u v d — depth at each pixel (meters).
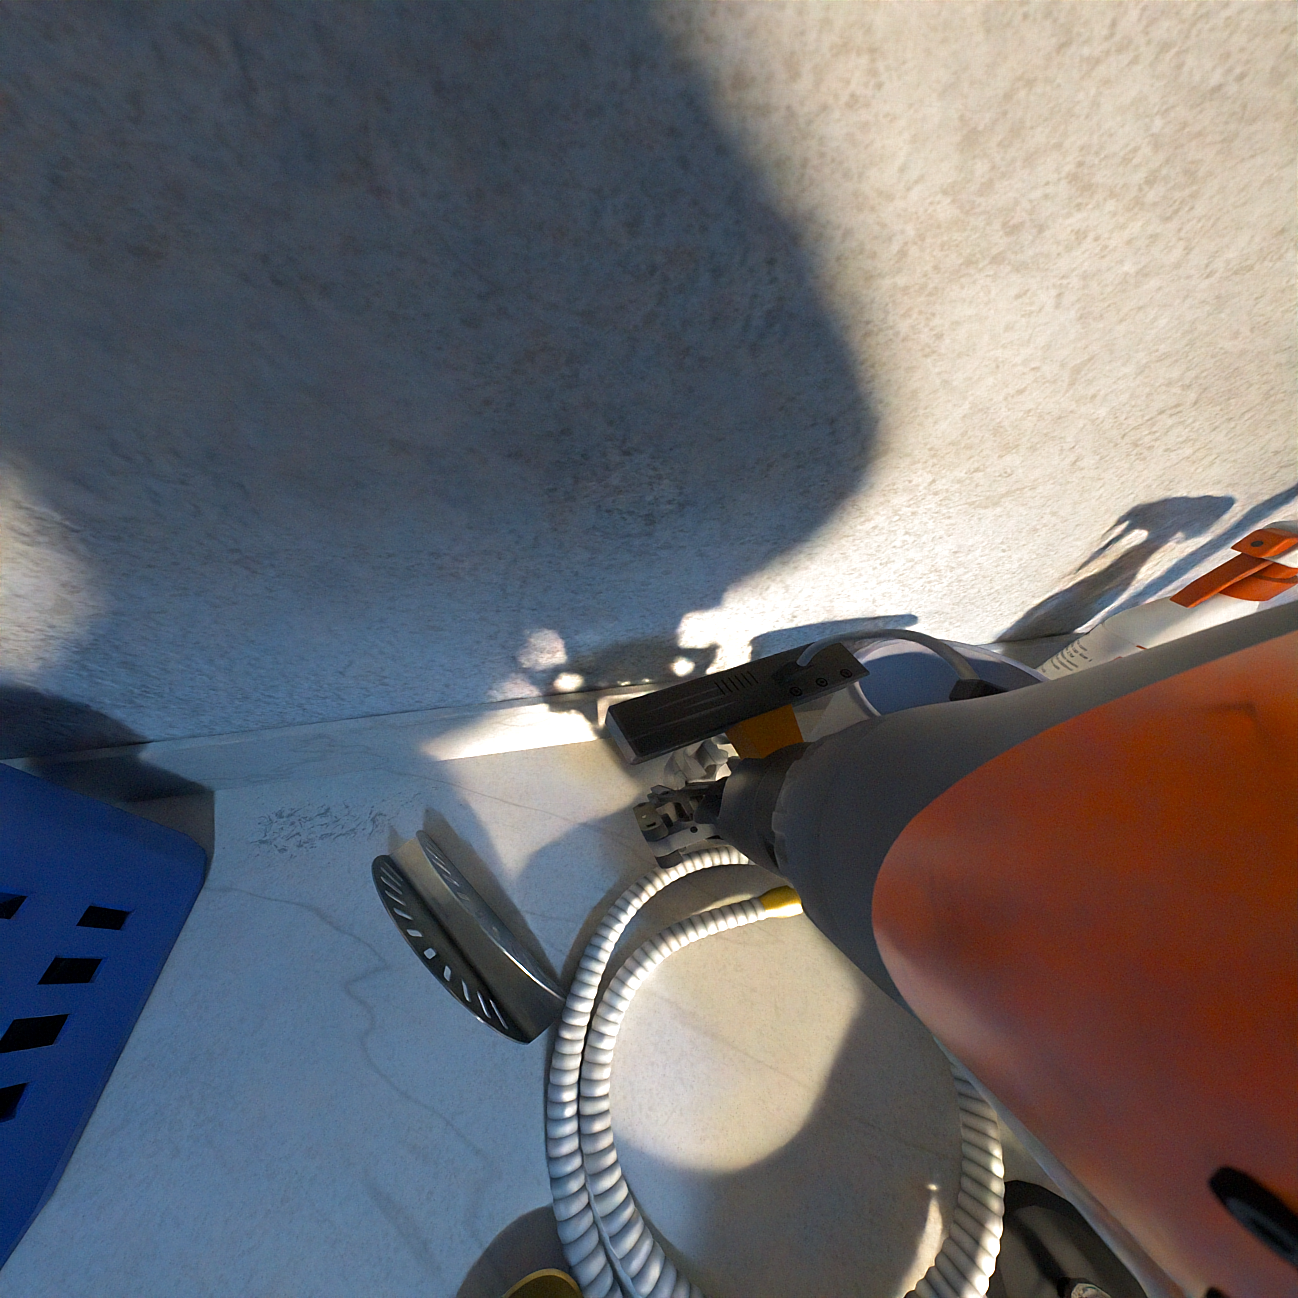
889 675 0.342
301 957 0.274
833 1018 0.253
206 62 0.099
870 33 0.111
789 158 0.127
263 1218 0.196
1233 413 0.234
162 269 0.124
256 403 0.155
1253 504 0.303
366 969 0.269
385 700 0.319
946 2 0.109
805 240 0.143
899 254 0.151
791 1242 0.192
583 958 0.261
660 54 0.109
